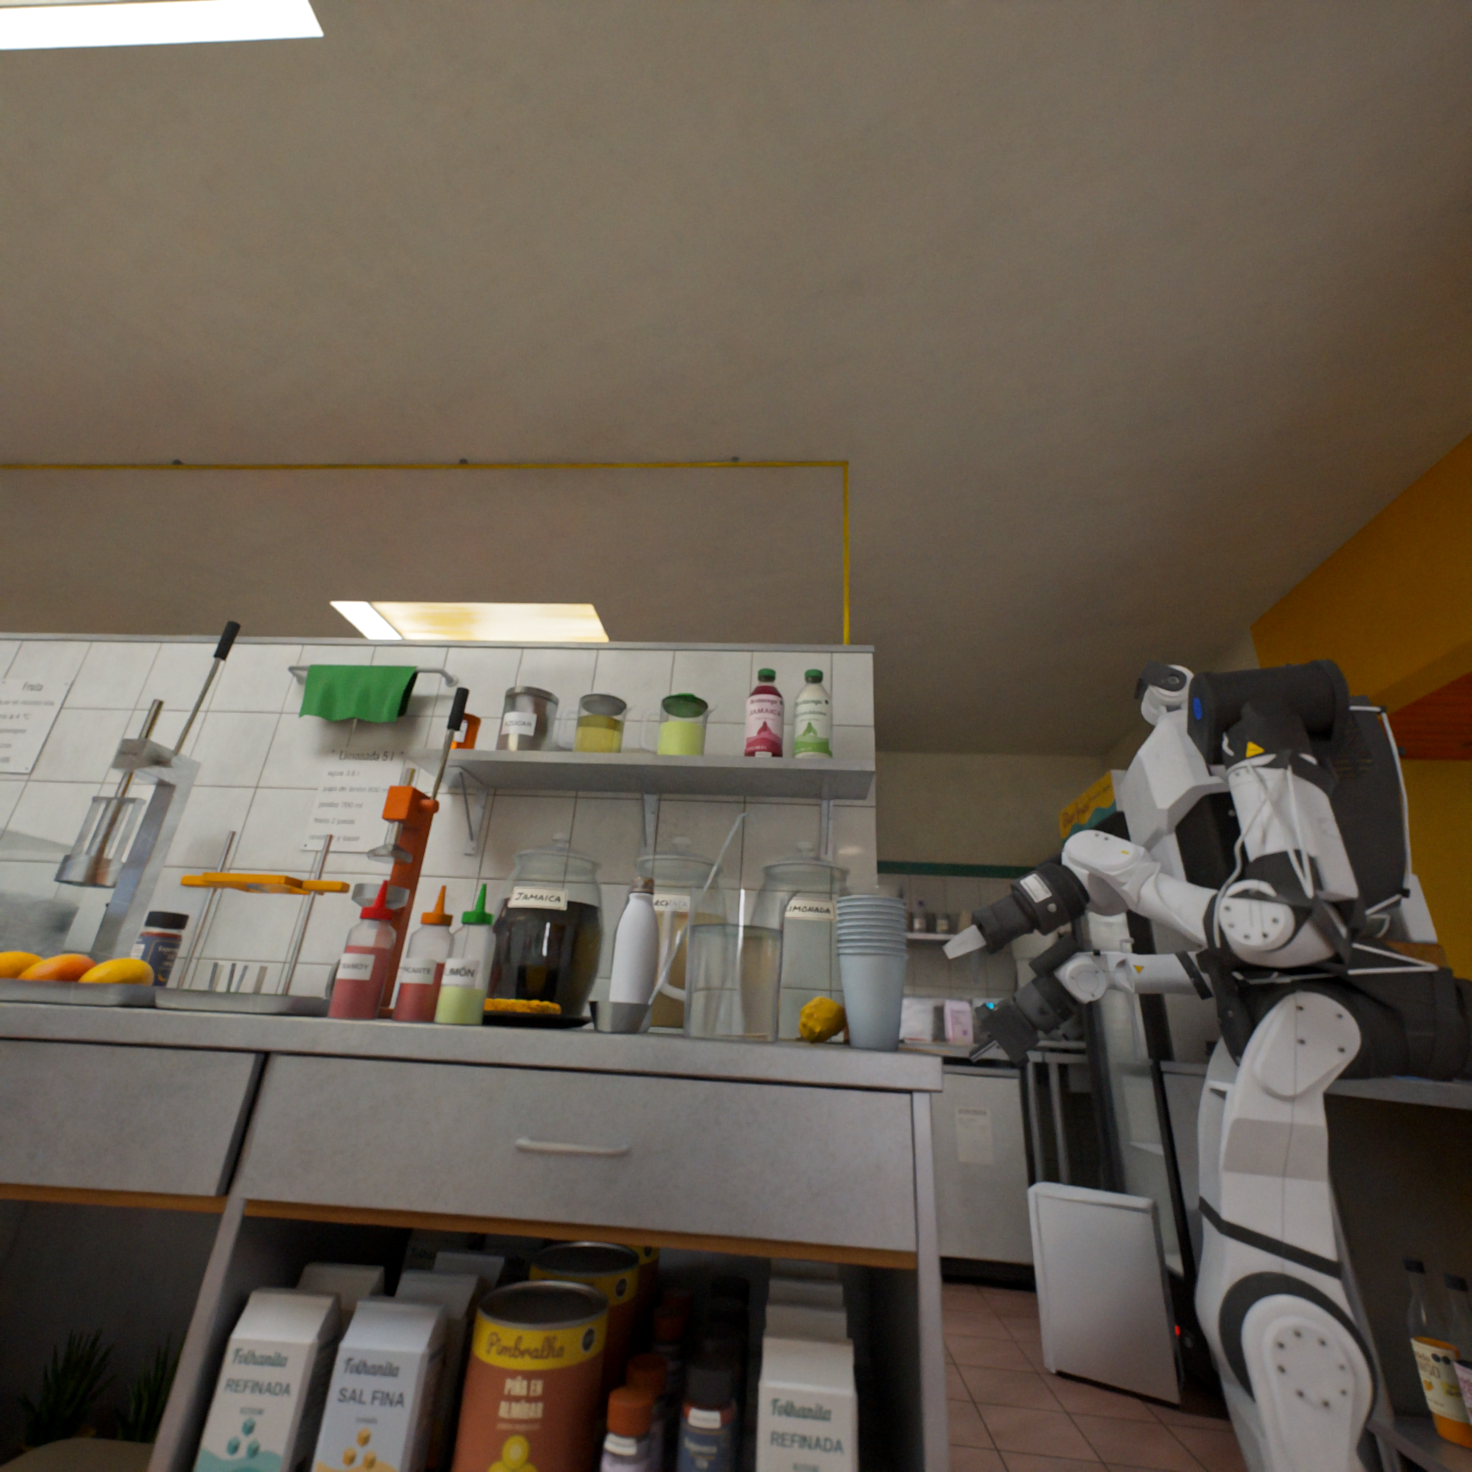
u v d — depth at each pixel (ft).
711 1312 3.191
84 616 11.548
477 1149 2.822
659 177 5.122
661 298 5.959
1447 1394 4.937
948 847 14.230
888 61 4.459
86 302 6.327
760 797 5.485
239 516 8.950
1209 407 6.676
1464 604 6.819
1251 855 2.859
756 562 9.222
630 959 3.956
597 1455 2.987
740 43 4.417
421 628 12.434
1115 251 5.429
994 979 13.234
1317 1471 2.488
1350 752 3.280
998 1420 6.400
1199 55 4.368
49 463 8.266
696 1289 4.229
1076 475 7.538
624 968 3.943
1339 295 5.664
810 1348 2.659
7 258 6.002
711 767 4.928
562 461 7.748
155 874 5.137
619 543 9.013
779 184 5.120
